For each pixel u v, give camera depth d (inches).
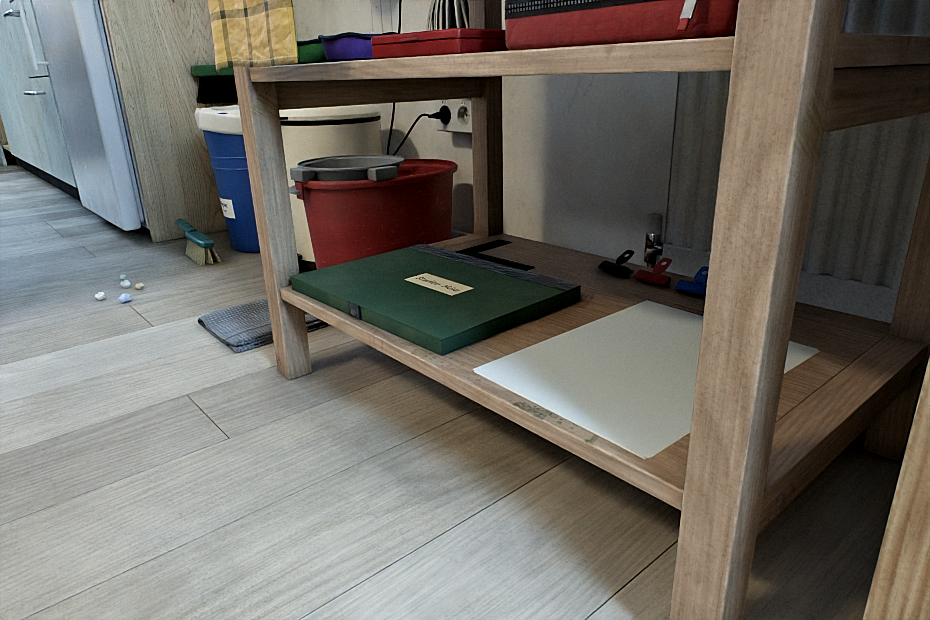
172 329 46.56
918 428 13.18
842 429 21.19
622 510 26.08
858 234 30.65
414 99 39.42
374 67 23.83
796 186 13.71
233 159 62.22
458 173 57.98
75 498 27.87
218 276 58.82
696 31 15.29
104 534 25.59
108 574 23.49
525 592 22.12
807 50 12.48
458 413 33.90
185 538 25.23
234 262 63.18
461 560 23.66
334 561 23.80
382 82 37.65
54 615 21.75
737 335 15.11
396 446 31.06
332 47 26.80
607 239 46.98
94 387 38.01
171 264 63.16
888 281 30.25
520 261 39.76
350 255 47.39
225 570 23.52
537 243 43.79
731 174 14.23
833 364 24.98
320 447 31.16
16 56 94.77
